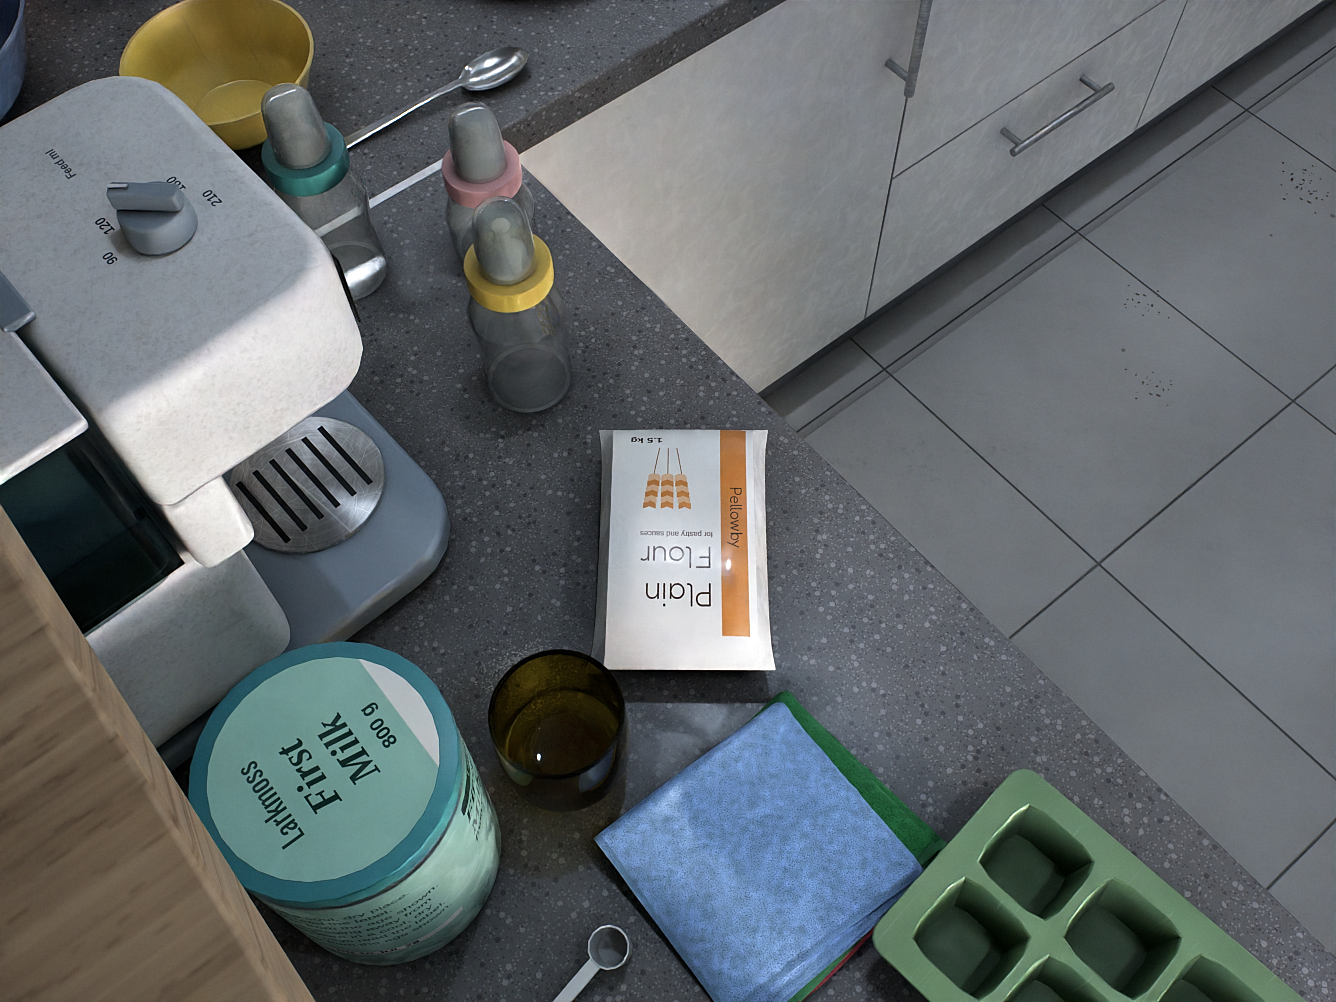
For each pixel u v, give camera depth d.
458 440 0.907
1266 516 1.904
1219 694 1.768
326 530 0.834
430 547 0.832
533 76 1.086
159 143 0.633
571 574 0.854
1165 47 1.928
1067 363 2.045
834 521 0.871
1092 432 1.980
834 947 0.715
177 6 1.040
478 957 0.734
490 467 0.896
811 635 0.830
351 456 0.861
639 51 1.101
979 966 0.727
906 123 1.574
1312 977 0.723
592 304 0.965
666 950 0.735
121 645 0.664
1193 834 0.764
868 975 0.727
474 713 0.806
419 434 0.910
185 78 1.063
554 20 1.120
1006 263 2.147
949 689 0.811
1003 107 1.716
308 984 0.728
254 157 1.044
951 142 1.688
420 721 0.625
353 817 0.602
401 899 0.625
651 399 0.922
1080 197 2.217
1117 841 0.722
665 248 1.417
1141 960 0.726
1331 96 2.330
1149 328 2.077
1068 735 0.795
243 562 0.701
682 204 1.378
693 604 0.774
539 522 0.873
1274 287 2.116
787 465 0.894
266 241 0.601
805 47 1.325
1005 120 1.747
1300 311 2.091
